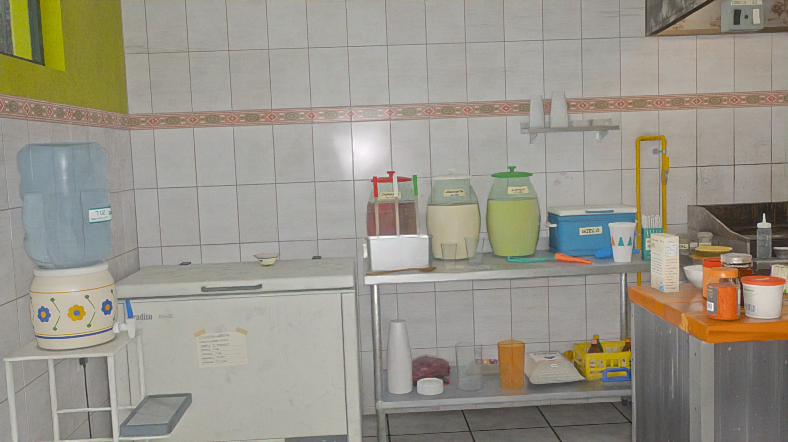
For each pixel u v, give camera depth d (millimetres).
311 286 3326
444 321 4067
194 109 3907
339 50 3914
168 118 3906
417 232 3632
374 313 3460
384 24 3912
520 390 3589
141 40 3864
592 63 3979
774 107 4044
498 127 3987
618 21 3965
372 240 3505
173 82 3891
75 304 2404
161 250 3966
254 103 3919
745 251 3441
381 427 3508
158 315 3313
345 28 3905
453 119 3972
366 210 3994
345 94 3935
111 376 2388
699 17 3975
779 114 4048
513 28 3944
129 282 3361
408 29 3920
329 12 3894
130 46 3865
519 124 3990
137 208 3940
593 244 3744
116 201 3645
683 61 3999
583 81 3985
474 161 3997
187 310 3317
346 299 3344
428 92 3955
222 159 3937
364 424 3949
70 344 2419
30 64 2760
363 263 3816
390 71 3935
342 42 3911
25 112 2693
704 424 1853
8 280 2511
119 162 3720
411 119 3964
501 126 3987
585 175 4030
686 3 3463
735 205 3972
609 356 3690
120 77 3800
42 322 2407
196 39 3876
